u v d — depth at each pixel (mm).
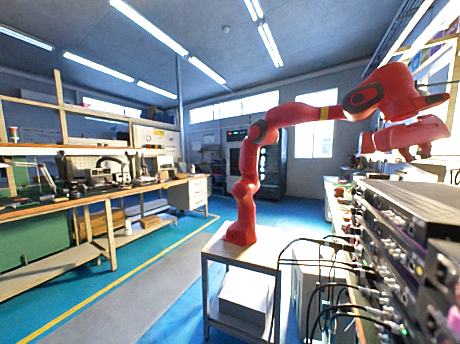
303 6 1991
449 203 294
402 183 489
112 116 1936
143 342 918
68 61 3047
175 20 2165
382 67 495
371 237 423
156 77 3723
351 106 543
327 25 2293
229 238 966
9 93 3185
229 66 3312
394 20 1663
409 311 259
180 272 1460
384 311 320
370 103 511
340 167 3277
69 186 1517
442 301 169
